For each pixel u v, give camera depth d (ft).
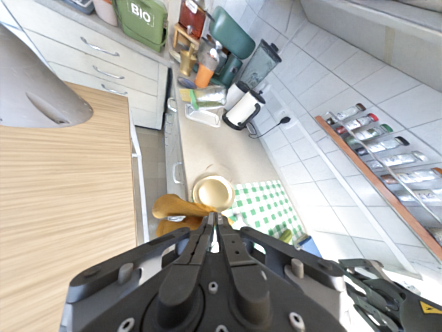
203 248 0.191
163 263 0.230
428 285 0.954
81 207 0.853
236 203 1.311
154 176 3.566
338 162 1.488
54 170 0.875
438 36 0.636
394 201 1.009
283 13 2.155
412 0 0.675
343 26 1.286
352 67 1.393
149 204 3.131
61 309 0.630
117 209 0.951
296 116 1.910
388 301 0.464
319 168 1.657
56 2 1.414
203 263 0.175
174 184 2.118
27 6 1.432
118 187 1.027
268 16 2.444
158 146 4.160
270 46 1.457
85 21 1.582
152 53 2.027
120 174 1.084
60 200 0.818
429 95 1.000
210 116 1.935
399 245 1.113
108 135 1.200
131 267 0.165
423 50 0.829
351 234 1.383
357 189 1.346
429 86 1.006
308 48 1.796
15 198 0.727
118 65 2.155
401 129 1.112
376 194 1.231
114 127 1.274
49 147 0.923
